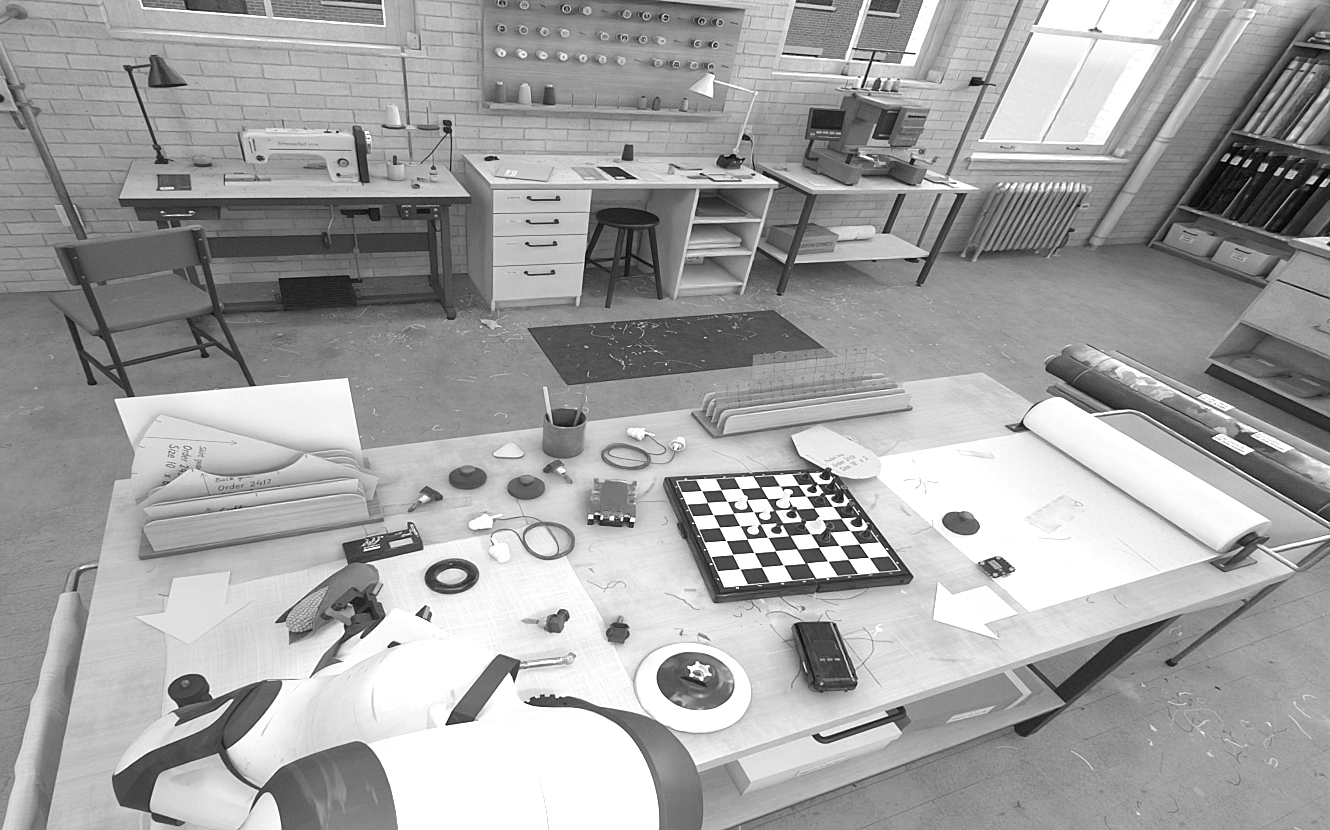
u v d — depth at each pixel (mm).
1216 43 4740
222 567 1067
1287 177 5102
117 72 2891
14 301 3260
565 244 3533
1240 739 1930
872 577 1159
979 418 1678
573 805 343
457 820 315
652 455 1420
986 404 1740
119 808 771
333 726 425
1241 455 2283
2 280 3277
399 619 707
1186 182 5726
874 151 3862
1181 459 2052
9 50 2732
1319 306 3383
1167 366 3969
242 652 948
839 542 1222
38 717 924
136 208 2730
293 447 1197
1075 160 5071
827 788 1475
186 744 521
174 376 2880
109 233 3293
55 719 944
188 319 2864
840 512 1292
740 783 1433
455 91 3376
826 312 4119
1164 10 4886
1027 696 1645
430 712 405
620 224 3609
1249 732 1952
